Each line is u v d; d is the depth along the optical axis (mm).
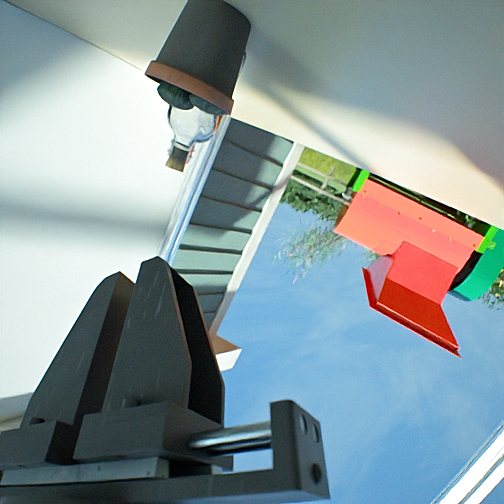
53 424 105
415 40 119
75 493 91
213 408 114
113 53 589
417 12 102
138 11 246
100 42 513
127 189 789
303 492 70
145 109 720
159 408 90
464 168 264
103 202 762
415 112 196
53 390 127
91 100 632
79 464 107
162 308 127
